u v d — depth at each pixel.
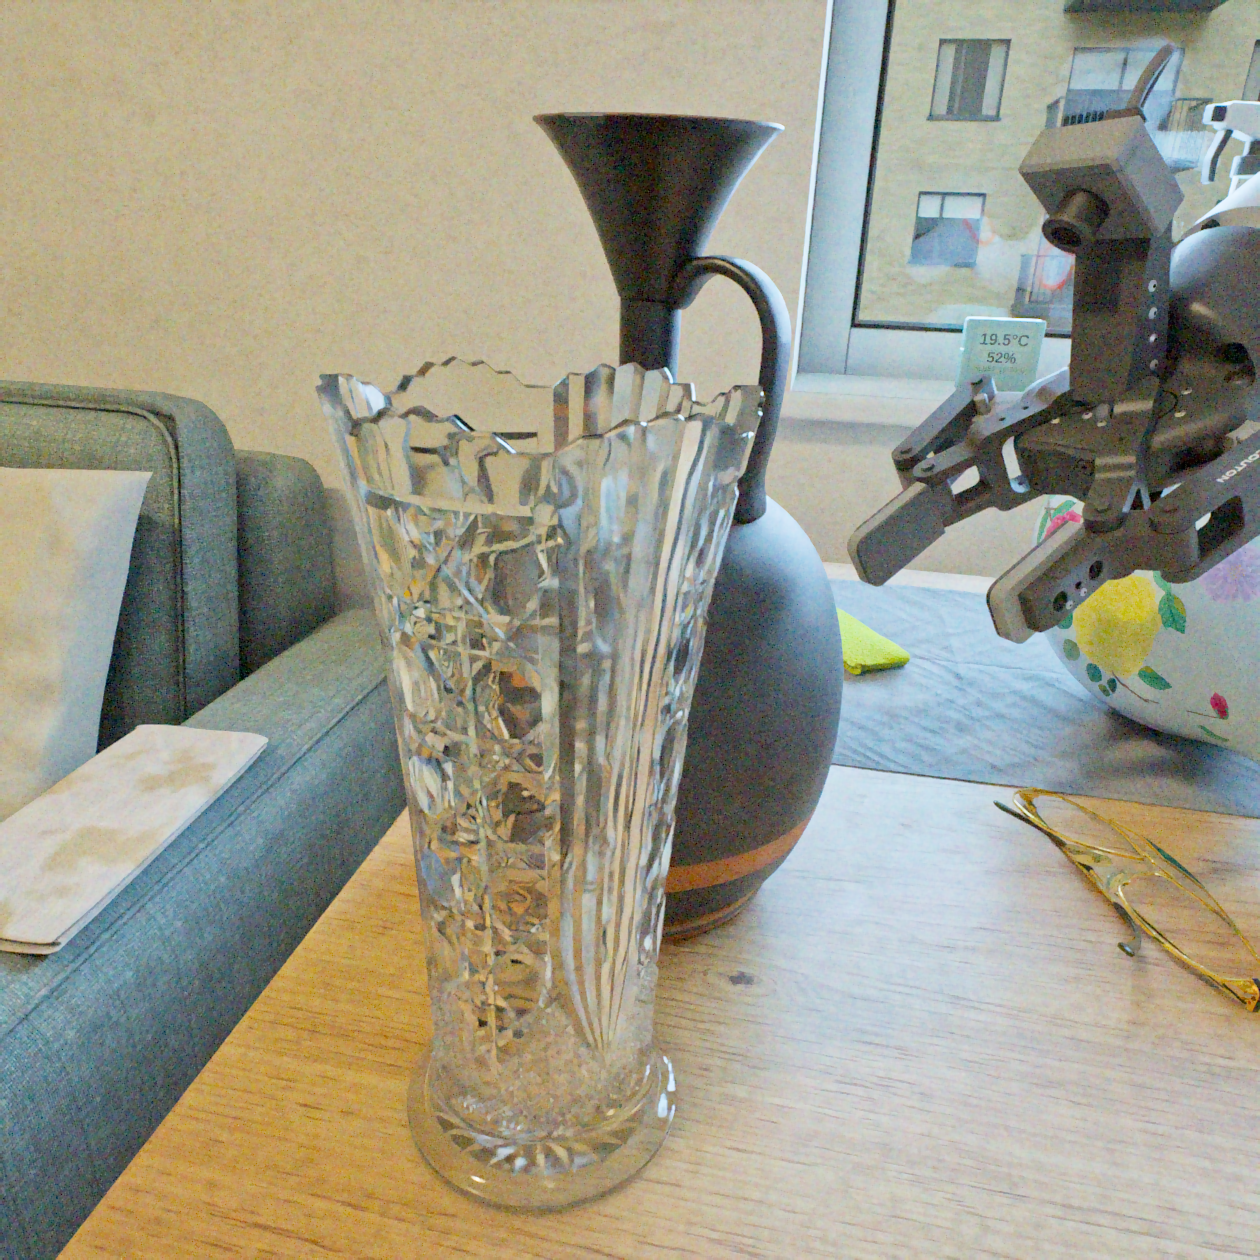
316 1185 0.282
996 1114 0.314
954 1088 0.323
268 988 0.355
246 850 0.722
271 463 1.013
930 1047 0.340
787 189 0.911
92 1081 0.568
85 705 0.806
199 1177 0.283
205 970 0.674
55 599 0.766
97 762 0.735
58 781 0.785
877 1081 0.325
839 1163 0.295
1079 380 0.334
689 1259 0.265
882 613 0.747
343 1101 0.309
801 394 0.954
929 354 1.097
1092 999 0.365
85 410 0.879
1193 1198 0.288
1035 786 0.509
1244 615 0.462
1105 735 0.568
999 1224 0.278
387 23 0.925
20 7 0.987
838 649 0.373
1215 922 0.411
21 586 0.755
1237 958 0.390
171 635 0.903
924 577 0.838
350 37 0.936
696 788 0.333
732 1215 0.278
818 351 1.119
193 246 1.044
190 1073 0.669
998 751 0.544
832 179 1.052
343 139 0.973
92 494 0.777
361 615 1.073
